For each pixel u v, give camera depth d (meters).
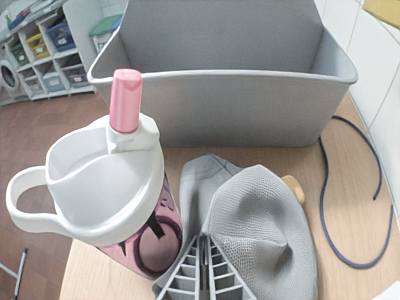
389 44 0.205
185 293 0.073
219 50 0.303
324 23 0.425
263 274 0.151
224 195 0.184
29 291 0.865
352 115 0.309
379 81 0.245
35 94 2.060
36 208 1.230
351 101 0.330
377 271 0.163
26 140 1.685
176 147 0.297
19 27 1.336
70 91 1.961
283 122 0.241
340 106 0.323
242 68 0.321
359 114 0.313
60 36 1.602
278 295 0.142
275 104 0.220
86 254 0.212
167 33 0.288
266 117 0.237
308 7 0.237
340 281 0.171
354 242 0.192
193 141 0.283
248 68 0.320
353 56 0.318
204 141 0.281
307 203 0.231
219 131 0.263
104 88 0.215
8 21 1.354
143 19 0.272
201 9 0.260
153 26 0.280
